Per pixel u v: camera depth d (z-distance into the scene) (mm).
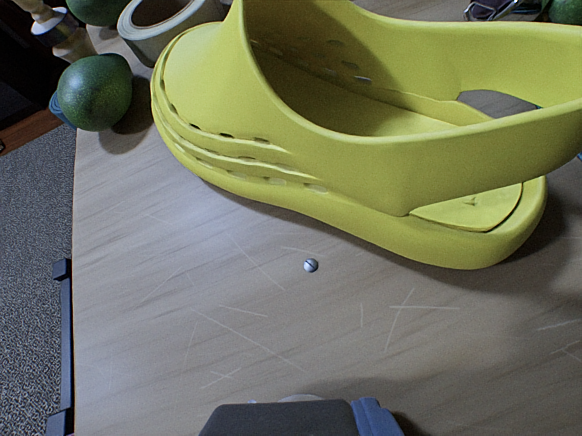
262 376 149
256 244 181
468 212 132
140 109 260
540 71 94
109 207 220
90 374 168
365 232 145
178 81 171
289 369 148
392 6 245
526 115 71
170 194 211
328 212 149
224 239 187
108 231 211
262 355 154
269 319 161
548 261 140
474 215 130
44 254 1176
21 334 1038
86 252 207
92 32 353
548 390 120
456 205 135
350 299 156
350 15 130
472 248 119
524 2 172
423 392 130
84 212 224
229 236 187
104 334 178
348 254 166
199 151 169
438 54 124
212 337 163
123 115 250
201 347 162
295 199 157
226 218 193
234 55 119
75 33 238
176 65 177
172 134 178
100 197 226
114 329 178
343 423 52
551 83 93
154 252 194
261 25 168
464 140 82
